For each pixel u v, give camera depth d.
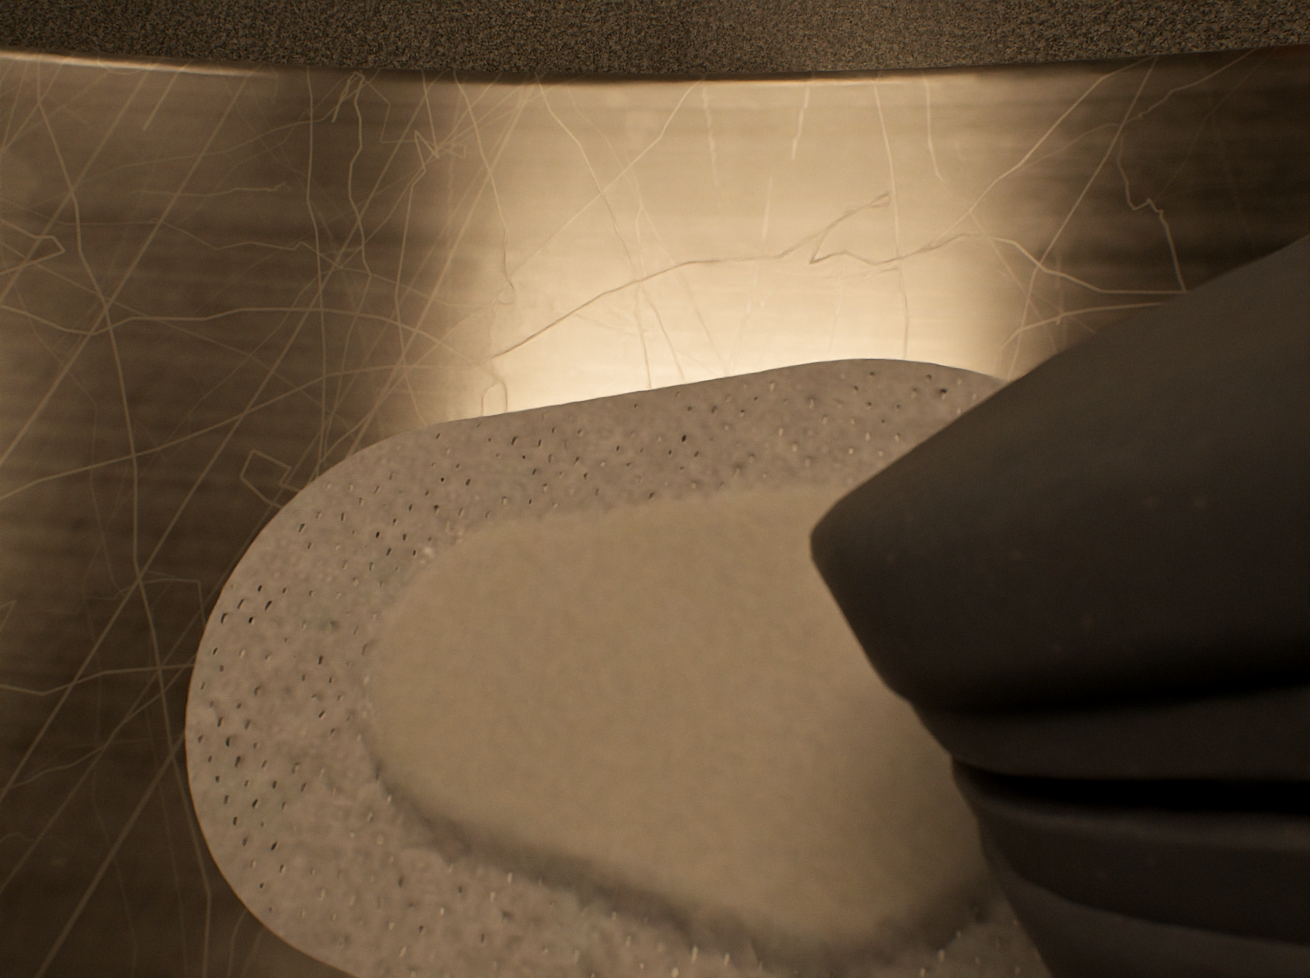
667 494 0.078
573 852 0.068
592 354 0.084
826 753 0.068
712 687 0.070
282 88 0.099
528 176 0.091
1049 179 0.083
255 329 0.090
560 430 0.081
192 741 0.077
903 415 0.077
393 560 0.080
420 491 0.081
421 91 0.097
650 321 0.084
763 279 0.084
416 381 0.086
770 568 0.073
